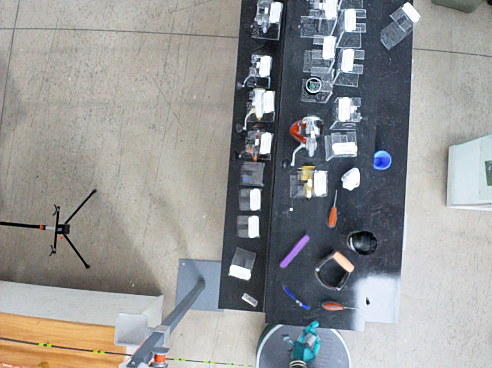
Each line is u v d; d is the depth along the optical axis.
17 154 2.925
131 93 2.918
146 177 2.880
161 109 2.903
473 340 2.730
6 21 2.989
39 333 1.945
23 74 2.958
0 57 2.974
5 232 2.896
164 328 1.673
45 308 2.238
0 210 2.906
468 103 2.824
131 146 2.896
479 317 2.738
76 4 2.973
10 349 1.946
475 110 2.819
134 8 2.953
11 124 2.940
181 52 2.921
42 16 2.979
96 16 2.961
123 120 2.909
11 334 1.950
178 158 2.879
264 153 1.852
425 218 2.791
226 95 2.891
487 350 2.721
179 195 2.863
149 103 2.909
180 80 2.910
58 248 2.874
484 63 2.835
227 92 2.892
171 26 2.935
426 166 2.810
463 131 2.814
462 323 2.740
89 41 2.952
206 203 2.853
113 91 2.924
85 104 2.926
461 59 2.843
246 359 2.782
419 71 2.849
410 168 2.814
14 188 2.911
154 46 2.931
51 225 2.886
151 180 2.877
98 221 2.875
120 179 2.886
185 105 2.898
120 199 2.878
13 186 2.913
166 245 2.847
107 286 2.846
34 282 2.867
